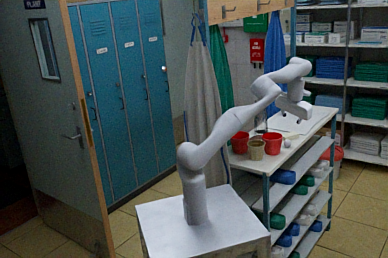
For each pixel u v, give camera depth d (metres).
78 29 2.774
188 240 1.401
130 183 3.455
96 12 2.880
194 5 4.520
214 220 1.507
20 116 2.866
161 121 3.676
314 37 3.555
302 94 1.810
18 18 2.408
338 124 3.868
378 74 3.405
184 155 1.383
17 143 4.227
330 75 3.664
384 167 3.712
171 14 4.233
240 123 1.447
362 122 3.497
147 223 1.526
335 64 3.600
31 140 2.883
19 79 2.677
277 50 2.466
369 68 3.429
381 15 3.502
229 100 2.080
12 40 2.554
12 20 2.465
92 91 2.960
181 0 4.334
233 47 4.574
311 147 2.511
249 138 2.176
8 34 2.562
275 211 2.230
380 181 3.472
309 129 2.216
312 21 3.816
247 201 1.956
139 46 3.293
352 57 3.662
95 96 2.991
